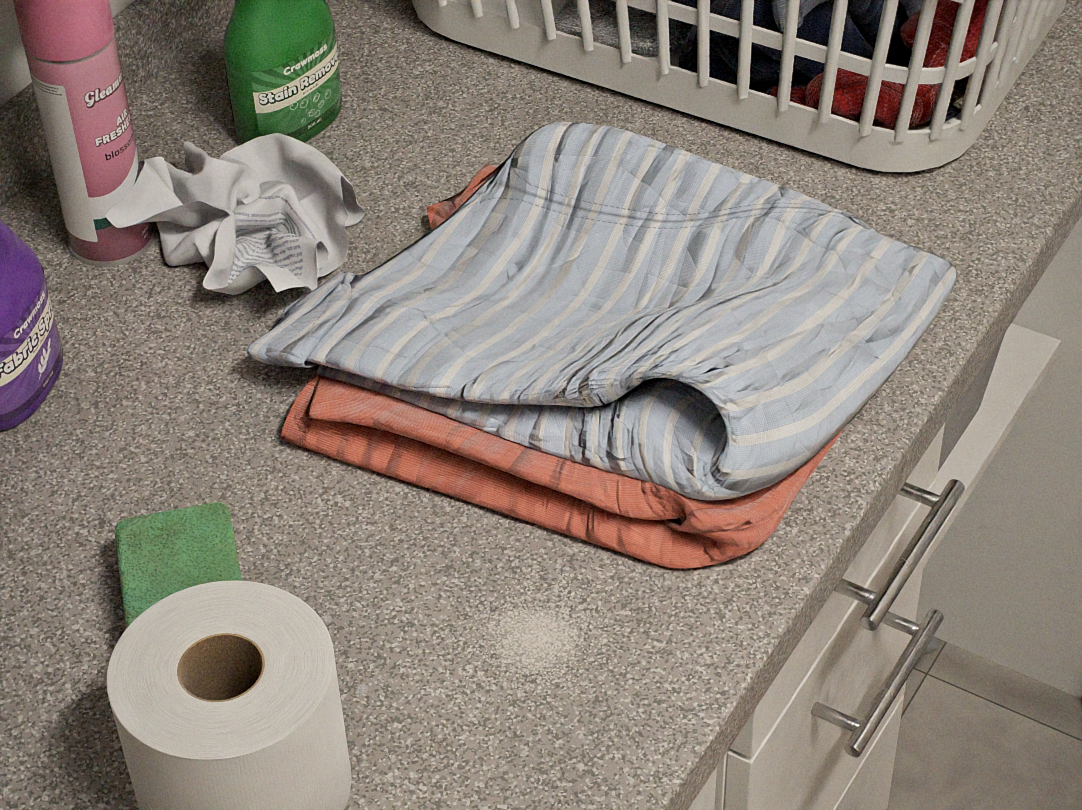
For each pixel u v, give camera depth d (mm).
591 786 1132
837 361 1238
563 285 1359
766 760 1418
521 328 1323
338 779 1105
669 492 1214
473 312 1340
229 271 1401
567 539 1253
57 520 1274
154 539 1218
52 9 1292
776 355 1214
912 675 2307
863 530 1276
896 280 1300
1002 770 2219
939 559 2261
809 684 1446
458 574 1236
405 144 1516
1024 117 1519
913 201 1458
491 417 1270
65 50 1312
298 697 1054
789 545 1245
